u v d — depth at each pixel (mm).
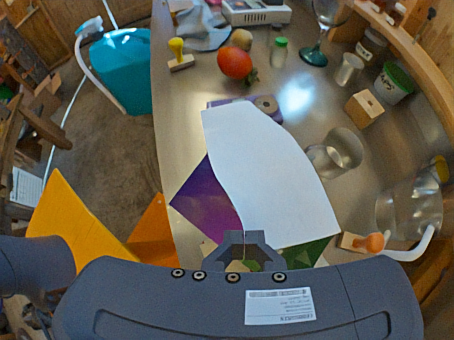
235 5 364
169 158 286
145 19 2014
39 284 165
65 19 1345
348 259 227
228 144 207
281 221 179
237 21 378
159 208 1139
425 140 293
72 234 290
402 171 269
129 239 1070
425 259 247
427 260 223
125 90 1089
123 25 1965
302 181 200
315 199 198
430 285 180
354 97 271
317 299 68
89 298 65
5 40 611
